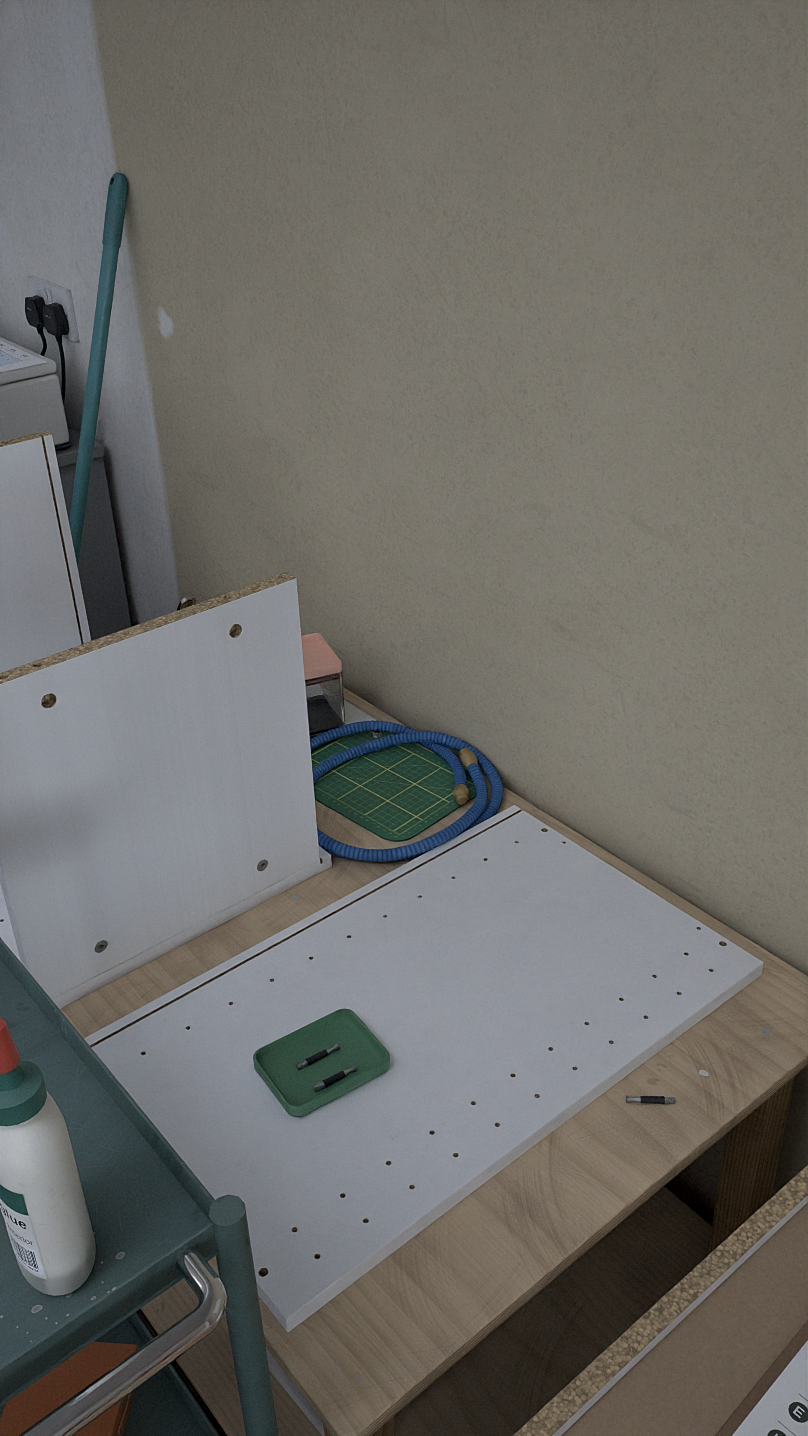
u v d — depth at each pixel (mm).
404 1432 1325
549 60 1137
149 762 1214
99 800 1194
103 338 1862
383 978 1267
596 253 1174
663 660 1298
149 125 1698
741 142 1017
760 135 1002
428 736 1638
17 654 1731
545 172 1187
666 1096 1152
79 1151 812
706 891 1377
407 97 1295
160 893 1294
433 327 1392
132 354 1980
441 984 1258
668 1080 1168
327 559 1746
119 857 1239
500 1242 1028
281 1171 1072
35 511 1663
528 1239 1030
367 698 1798
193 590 2121
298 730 1328
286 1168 1074
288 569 1841
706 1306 987
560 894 1372
